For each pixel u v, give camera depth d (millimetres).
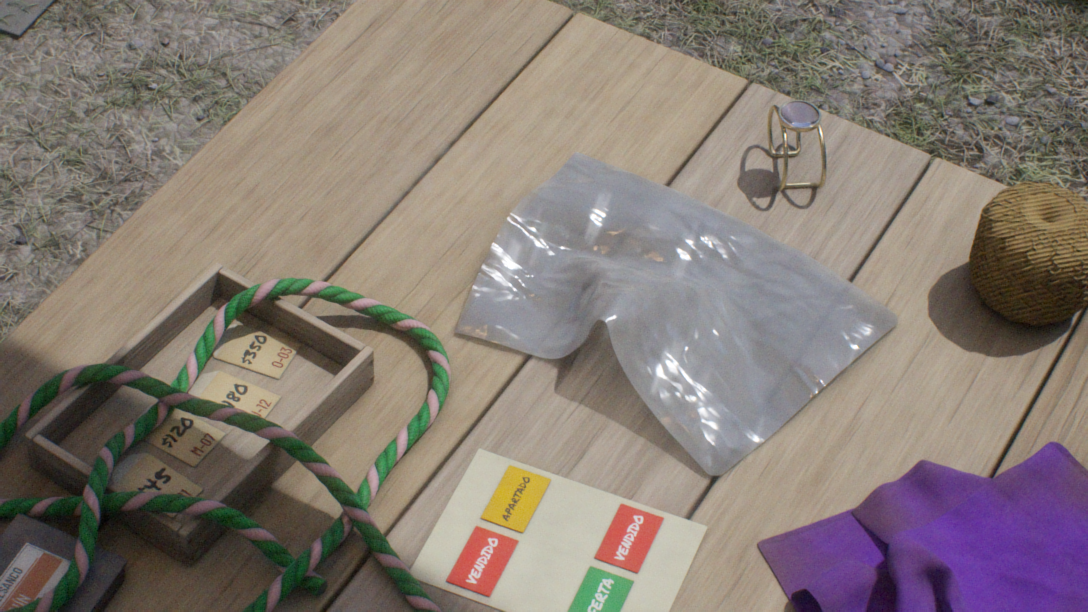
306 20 2924
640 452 1260
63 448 1233
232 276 1302
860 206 1411
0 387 1272
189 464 1228
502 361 1304
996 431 1283
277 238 1367
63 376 1231
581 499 1233
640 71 1494
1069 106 2868
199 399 1231
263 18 2923
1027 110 2863
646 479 1247
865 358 1319
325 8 2943
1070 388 1309
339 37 1505
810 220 1400
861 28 2954
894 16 2987
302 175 1408
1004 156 2798
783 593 1195
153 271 1343
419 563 1197
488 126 1448
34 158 2716
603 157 1432
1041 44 2961
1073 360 1325
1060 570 1206
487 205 1396
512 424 1271
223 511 1171
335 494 1200
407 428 1253
